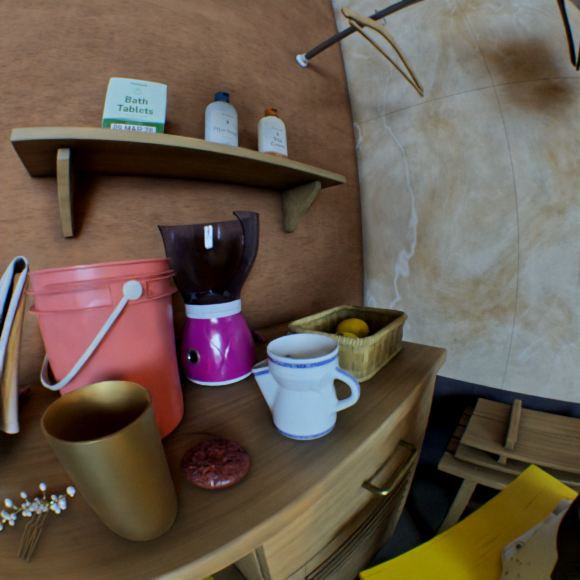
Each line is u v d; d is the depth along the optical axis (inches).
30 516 3.58
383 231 36.01
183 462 7.66
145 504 4.34
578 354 16.59
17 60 8.02
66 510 4.55
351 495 10.10
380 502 13.64
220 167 18.32
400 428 13.20
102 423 5.93
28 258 12.48
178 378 11.09
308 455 8.62
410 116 29.13
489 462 16.57
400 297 35.24
